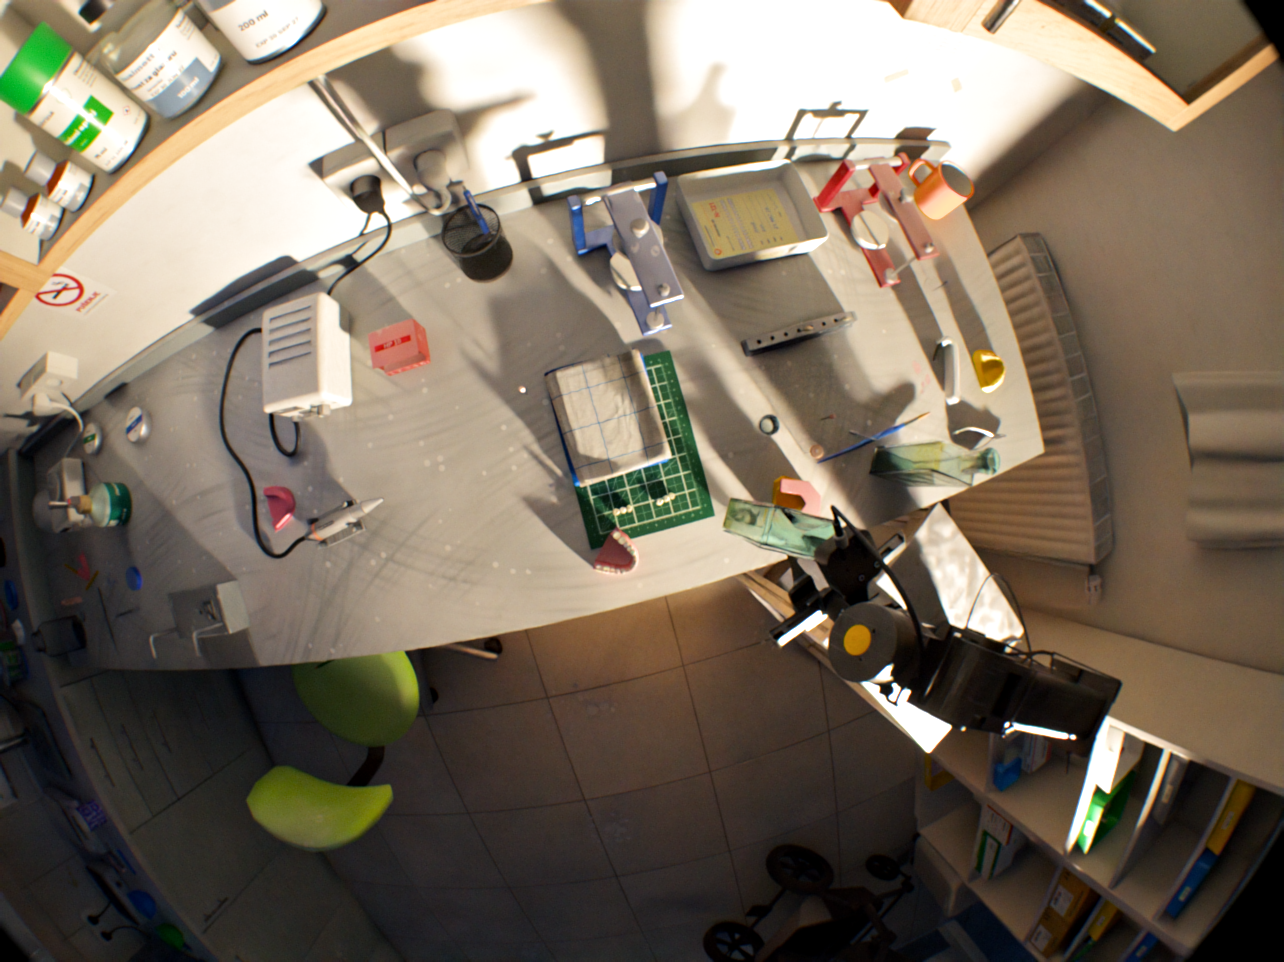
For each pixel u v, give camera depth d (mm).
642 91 487
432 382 656
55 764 452
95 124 104
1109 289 606
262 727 1374
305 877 1092
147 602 629
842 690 1392
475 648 1331
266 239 532
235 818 969
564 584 637
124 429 653
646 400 630
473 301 664
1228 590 319
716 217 669
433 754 1378
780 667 1401
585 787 1371
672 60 437
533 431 651
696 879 1333
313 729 1378
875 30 379
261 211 472
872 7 339
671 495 636
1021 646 893
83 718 585
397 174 402
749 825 1354
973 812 1151
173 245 433
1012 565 1128
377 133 433
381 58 330
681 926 1309
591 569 638
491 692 1397
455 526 642
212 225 445
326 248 620
